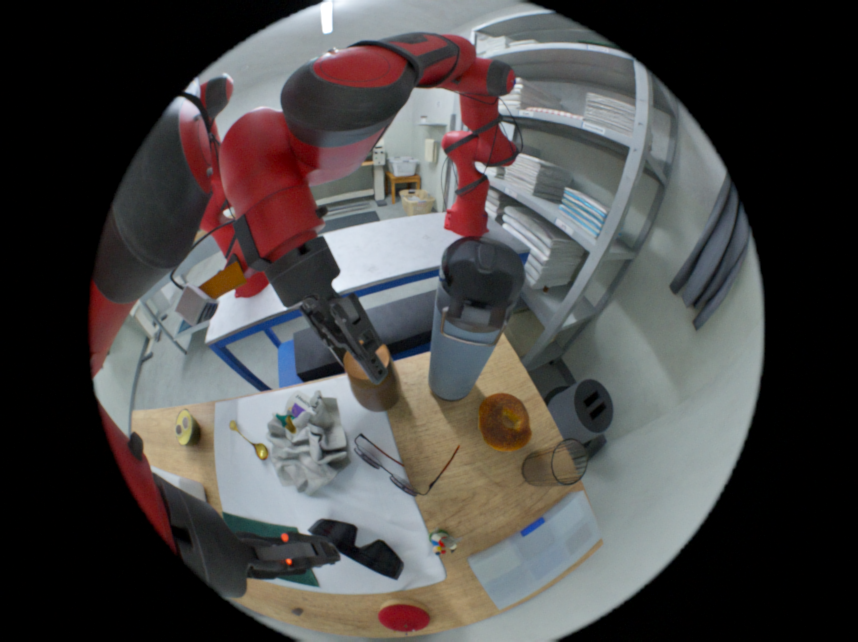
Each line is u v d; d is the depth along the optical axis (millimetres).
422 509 235
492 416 304
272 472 236
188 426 199
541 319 817
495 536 201
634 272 603
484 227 749
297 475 234
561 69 259
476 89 233
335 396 340
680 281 342
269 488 215
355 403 336
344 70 52
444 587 139
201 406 270
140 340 821
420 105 1845
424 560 176
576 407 673
